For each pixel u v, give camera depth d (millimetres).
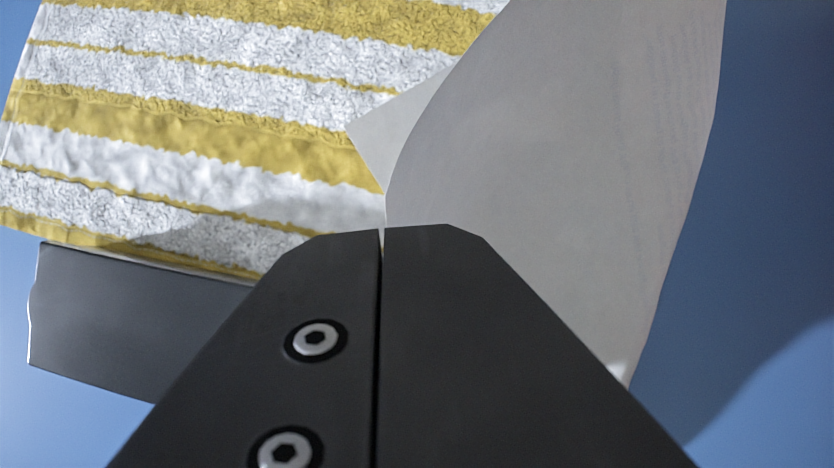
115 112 261
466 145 159
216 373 71
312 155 253
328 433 61
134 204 256
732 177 245
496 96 156
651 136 194
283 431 62
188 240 253
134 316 227
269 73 258
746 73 249
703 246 243
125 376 227
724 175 245
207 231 252
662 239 209
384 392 66
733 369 236
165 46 263
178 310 226
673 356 239
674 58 183
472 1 255
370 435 62
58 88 265
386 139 243
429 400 64
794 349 235
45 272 231
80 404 253
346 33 258
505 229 206
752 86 248
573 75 173
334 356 71
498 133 172
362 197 250
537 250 212
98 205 257
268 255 250
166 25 264
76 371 229
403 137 244
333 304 80
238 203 253
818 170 242
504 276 82
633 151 195
